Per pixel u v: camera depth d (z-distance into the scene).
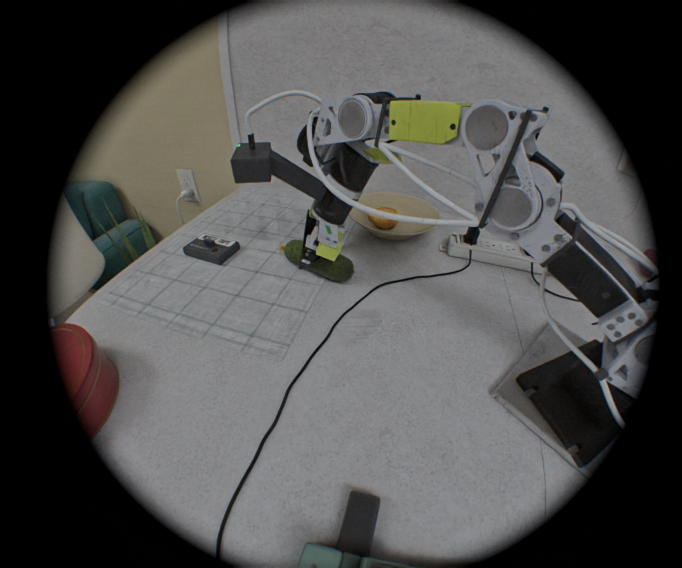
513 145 0.204
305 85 0.589
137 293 0.412
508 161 0.213
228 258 0.490
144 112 0.712
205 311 0.393
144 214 1.003
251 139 0.326
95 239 0.926
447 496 0.233
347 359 0.346
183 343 0.348
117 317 0.371
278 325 0.381
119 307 0.386
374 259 0.520
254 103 0.641
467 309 0.428
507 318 0.417
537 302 0.450
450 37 0.460
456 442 0.273
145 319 0.372
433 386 0.323
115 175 0.905
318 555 0.161
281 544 0.197
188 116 0.698
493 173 0.229
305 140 0.371
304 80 0.582
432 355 0.358
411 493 0.235
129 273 0.448
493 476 0.246
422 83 0.532
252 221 0.605
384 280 0.473
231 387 0.307
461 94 0.526
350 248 0.544
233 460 0.248
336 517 0.218
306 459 0.255
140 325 0.364
